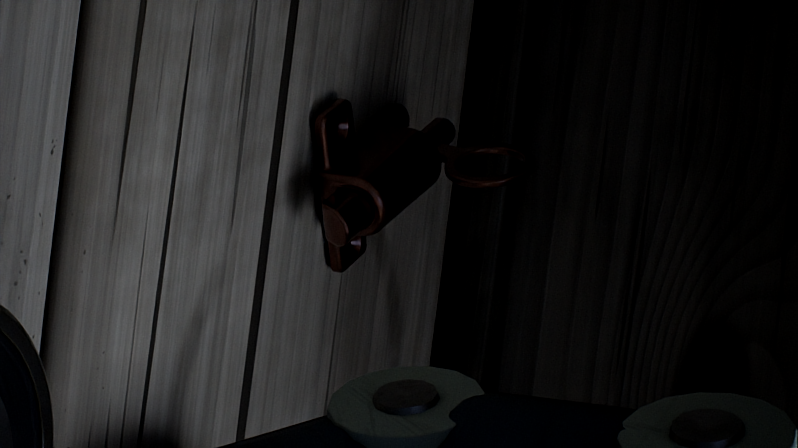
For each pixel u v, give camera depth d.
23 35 0.459
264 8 0.540
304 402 0.579
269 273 0.556
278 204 0.556
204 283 0.531
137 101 0.498
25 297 0.470
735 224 0.651
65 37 0.471
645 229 0.667
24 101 0.462
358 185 0.560
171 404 0.524
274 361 0.563
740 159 0.651
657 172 0.666
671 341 0.661
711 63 0.658
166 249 0.515
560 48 0.685
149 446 0.518
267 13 0.541
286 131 0.555
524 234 0.689
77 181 0.483
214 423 0.542
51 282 0.482
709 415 0.158
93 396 0.496
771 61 0.647
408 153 0.574
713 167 0.656
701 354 0.655
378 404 0.166
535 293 0.686
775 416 0.158
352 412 0.166
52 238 0.478
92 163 0.486
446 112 0.630
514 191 0.689
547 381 0.682
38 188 0.469
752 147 0.649
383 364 0.615
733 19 0.654
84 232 0.486
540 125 0.688
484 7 0.690
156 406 0.519
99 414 0.499
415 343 0.630
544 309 0.684
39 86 0.466
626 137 0.672
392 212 0.564
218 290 0.537
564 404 0.164
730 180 0.653
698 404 0.161
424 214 0.626
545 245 0.685
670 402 0.161
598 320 0.674
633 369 0.667
